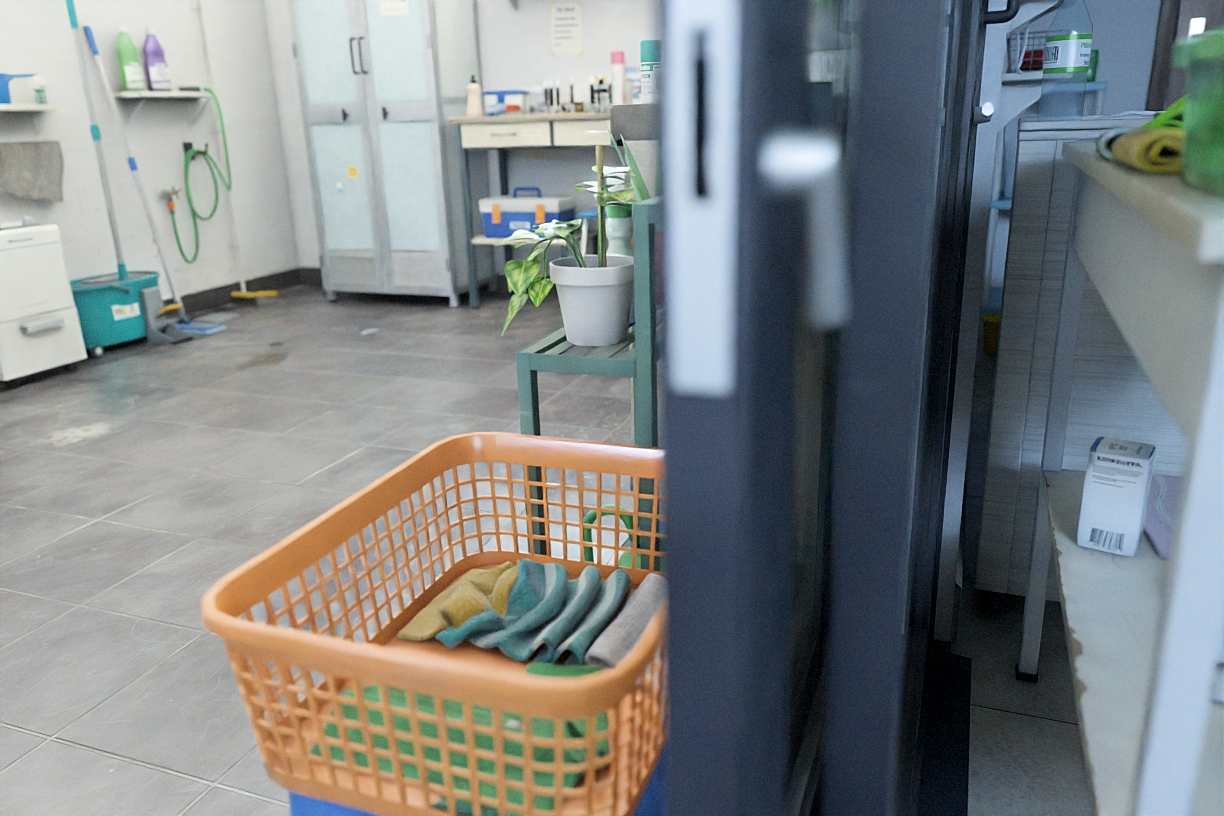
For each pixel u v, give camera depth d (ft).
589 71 13.632
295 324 13.331
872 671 1.531
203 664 4.970
